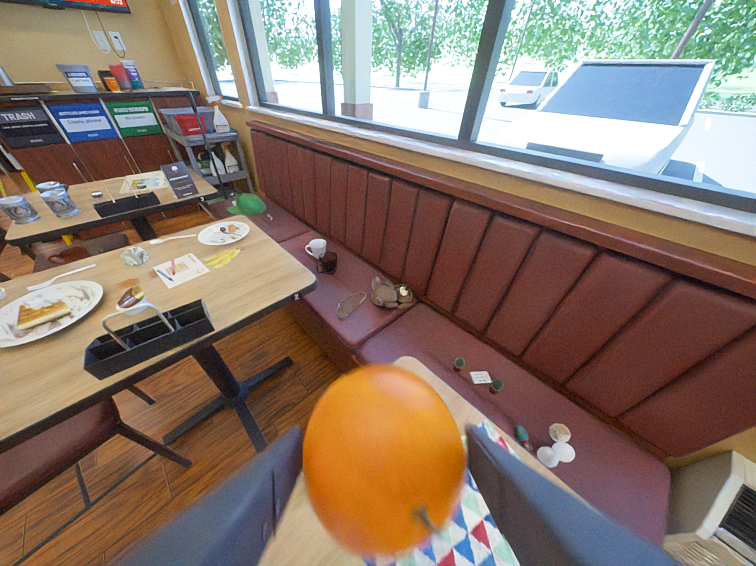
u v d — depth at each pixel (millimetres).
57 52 1978
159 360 537
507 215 750
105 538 840
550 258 687
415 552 325
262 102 1749
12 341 548
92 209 1098
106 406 714
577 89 3541
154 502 914
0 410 452
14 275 1886
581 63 3577
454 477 95
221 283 732
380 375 113
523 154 748
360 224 1243
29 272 1917
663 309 560
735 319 489
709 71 2834
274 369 1285
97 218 1033
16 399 468
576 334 708
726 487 592
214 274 764
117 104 2006
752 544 582
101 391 485
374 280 1001
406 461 88
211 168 2063
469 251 861
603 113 3301
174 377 1286
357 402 101
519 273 768
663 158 2447
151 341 519
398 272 1168
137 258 784
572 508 64
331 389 118
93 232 2271
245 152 2210
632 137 2645
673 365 580
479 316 926
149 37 2251
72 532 849
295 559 321
